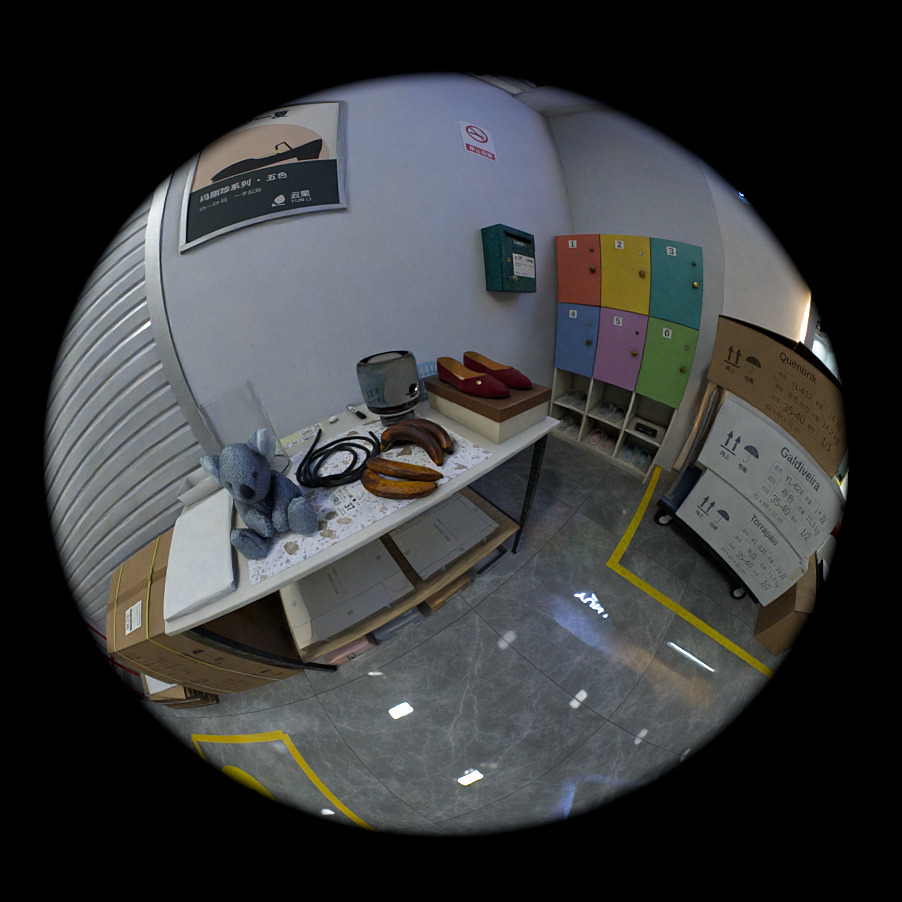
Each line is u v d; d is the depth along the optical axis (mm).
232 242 277
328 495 432
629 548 915
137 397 275
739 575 386
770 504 282
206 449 515
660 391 928
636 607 664
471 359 634
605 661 520
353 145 218
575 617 718
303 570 295
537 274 1010
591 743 226
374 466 420
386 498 416
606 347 1085
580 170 526
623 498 1184
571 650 605
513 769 212
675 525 931
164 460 408
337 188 338
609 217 708
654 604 640
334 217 413
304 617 582
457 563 787
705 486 613
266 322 493
